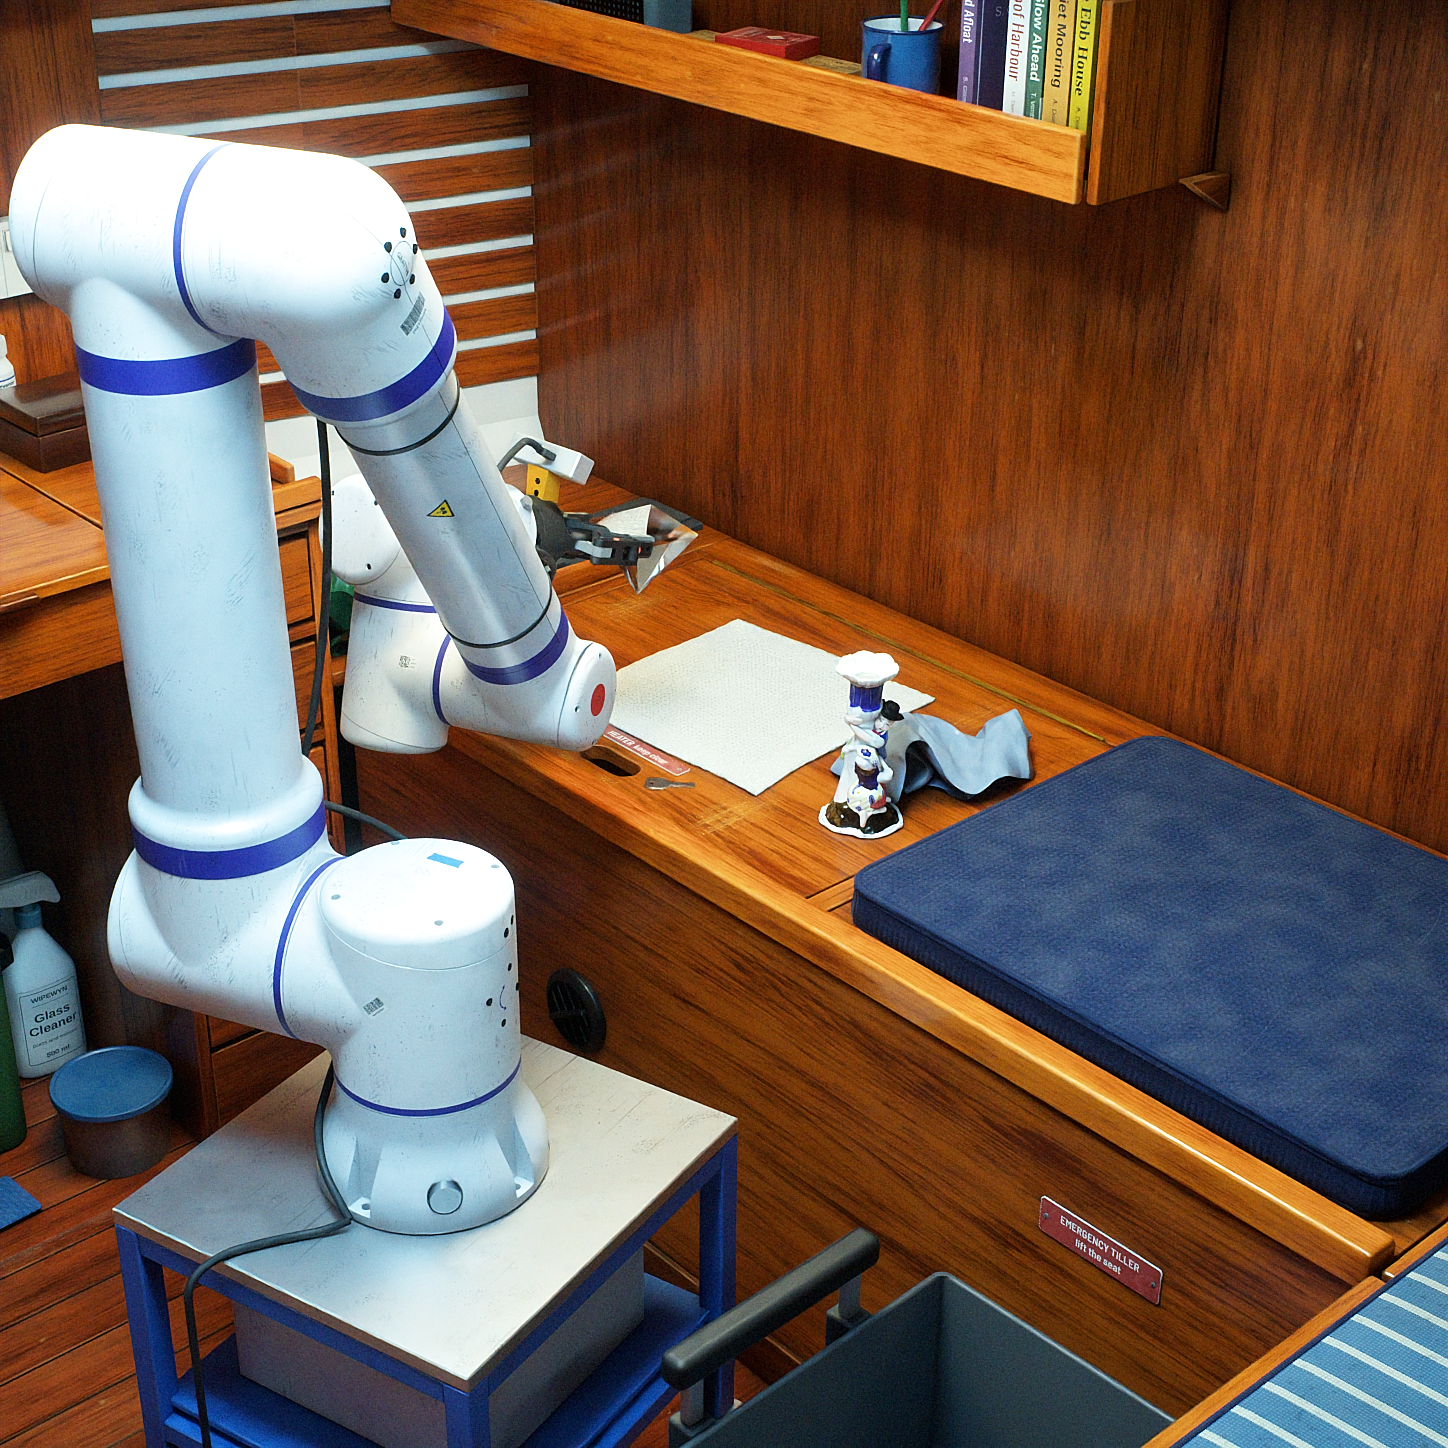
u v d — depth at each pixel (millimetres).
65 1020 2866
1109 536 2501
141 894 1962
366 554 2090
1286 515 2318
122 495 1755
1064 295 2444
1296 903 2108
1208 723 2479
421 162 2970
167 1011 2716
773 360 2816
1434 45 2042
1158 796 2285
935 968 2093
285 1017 1936
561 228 3045
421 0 2801
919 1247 2166
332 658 2656
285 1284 1910
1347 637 2309
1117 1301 1980
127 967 1983
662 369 2979
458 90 2954
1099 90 2109
